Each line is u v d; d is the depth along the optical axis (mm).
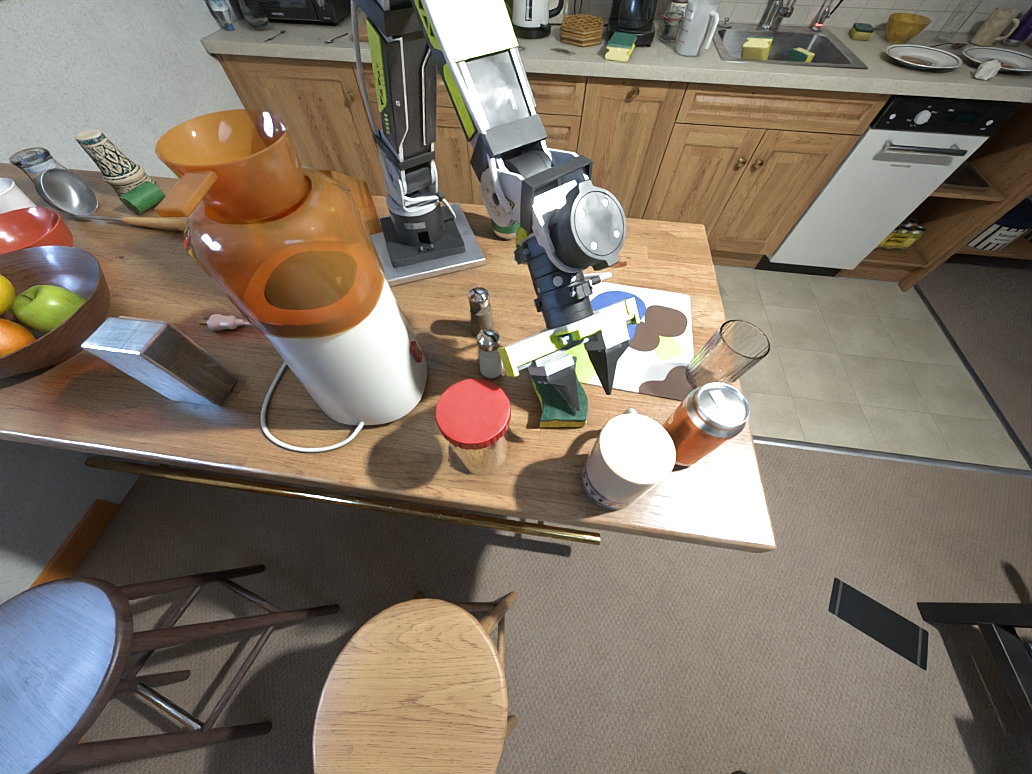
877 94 1306
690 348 564
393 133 466
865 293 1973
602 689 1070
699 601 1192
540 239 324
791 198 1656
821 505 1361
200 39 1430
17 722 539
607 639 1136
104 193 791
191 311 604
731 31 1527
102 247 692
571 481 452
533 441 481
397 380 436
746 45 1320
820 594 1205
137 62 1236
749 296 1957
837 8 1501
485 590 1206
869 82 1254
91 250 687
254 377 533
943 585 1221
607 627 1153
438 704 553
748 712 1044
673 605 1186
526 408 508
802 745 1008
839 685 1078
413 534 1299
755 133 1459
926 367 1708
